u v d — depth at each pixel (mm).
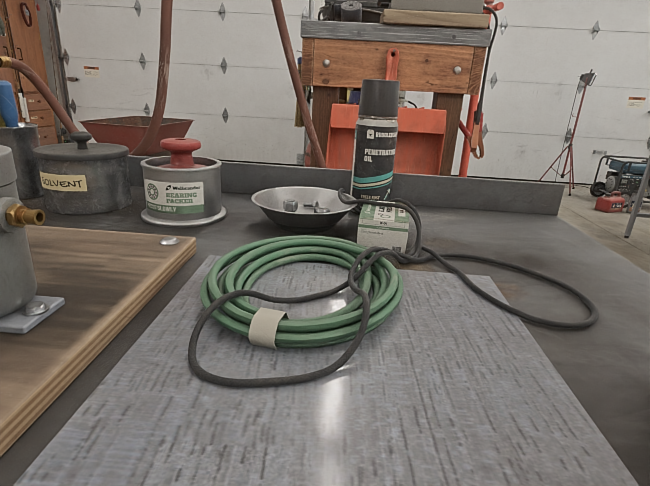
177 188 552
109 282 366
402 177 723
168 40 938
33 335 287
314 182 737
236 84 5418
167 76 969
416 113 1347
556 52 5042
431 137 1449
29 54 5109
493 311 390
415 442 240
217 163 594
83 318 310
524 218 699
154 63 5396
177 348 311
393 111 618
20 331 287
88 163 574
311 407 261
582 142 5377
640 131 5285
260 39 5213
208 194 577
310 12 5116
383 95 604
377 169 638
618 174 4704
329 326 315
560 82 5152
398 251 516
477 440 244
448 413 263
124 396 262
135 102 5584
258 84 5399
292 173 734
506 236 605
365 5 1884
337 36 1349
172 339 321
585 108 5235
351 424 250
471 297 414
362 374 294
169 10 917
